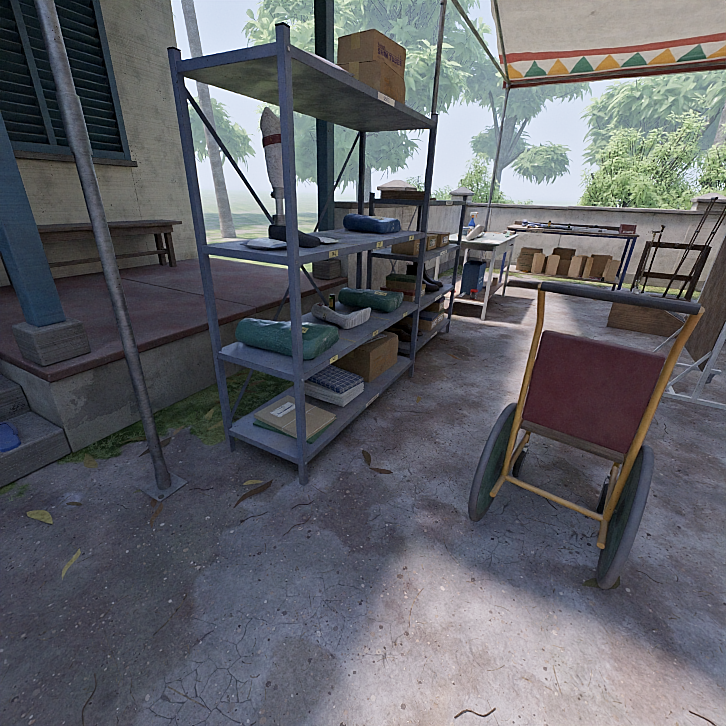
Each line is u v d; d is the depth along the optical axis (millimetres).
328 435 1691
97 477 1588
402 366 2398
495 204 6231
